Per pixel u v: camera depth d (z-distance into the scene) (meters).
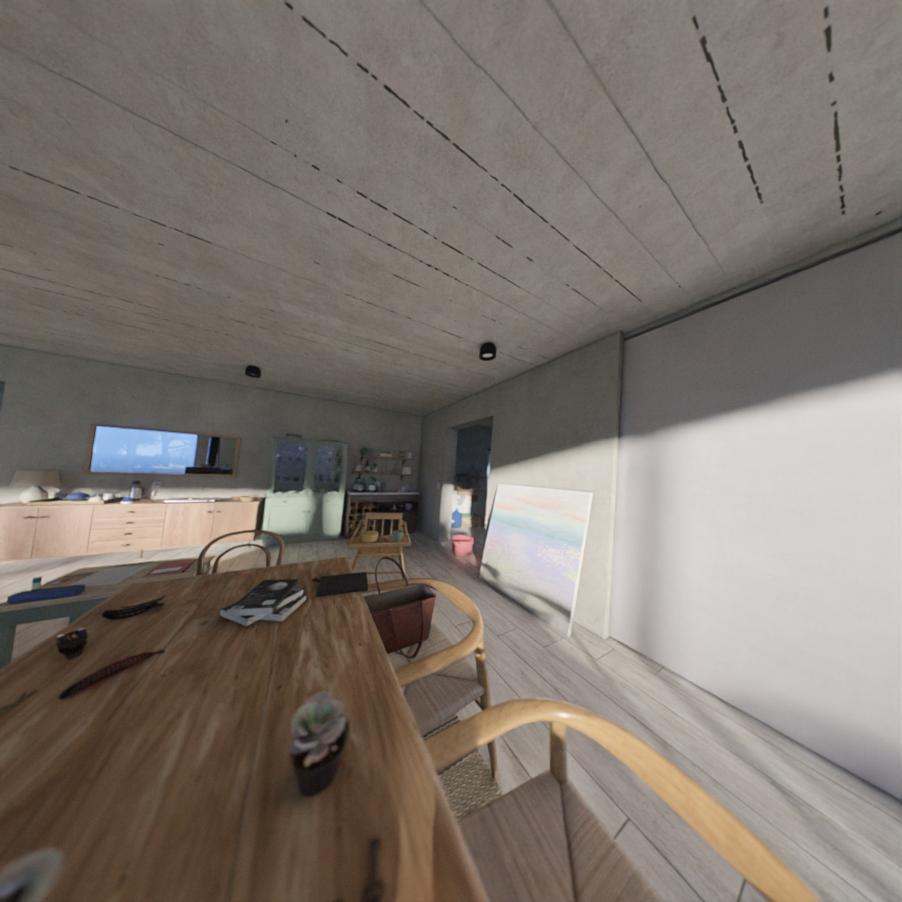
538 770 0.866
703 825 0.400
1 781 0.368
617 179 0.832
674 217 0.941
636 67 0.605
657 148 0.751
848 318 0.984
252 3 0.544
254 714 0.484
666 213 0.928
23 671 0.555
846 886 0.644
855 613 0.917
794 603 1.031
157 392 2.848
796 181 0.815
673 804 0.431
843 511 0.956
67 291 1.535
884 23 0.533
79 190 0.945
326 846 0.320
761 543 1.119
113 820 0.334
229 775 0.388
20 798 0.351
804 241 1.011
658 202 0.893
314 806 0.357
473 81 0.637
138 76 0.655
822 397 1.018
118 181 0.908
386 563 2.698
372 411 4.084
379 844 0.321
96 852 0.307
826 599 0.970
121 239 1.150
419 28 0.564
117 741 0.427
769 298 1.165
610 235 1.023
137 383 2.769
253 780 0.383
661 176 0.819
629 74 0.616
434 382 2.816
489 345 1.884
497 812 0.518
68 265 1.323
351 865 0.306
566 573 1.708
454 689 0.812
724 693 1.173
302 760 0.374
